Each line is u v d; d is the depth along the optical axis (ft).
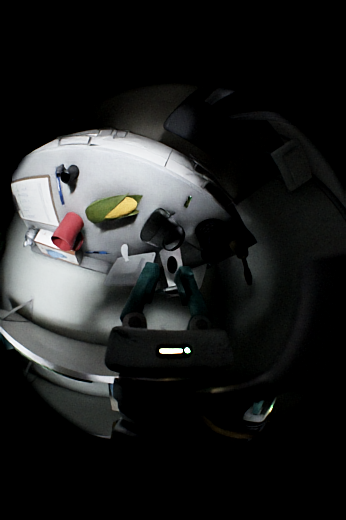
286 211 1.640
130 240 1.217
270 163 1.591
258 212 2.405
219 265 3.407
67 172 0.320
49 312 0.912
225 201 1.320
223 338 0.183
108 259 1.617
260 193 2.323
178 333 0.185
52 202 0.527
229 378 1.799
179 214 0.901
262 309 1.915
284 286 1.599
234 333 2.312
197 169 1.491
